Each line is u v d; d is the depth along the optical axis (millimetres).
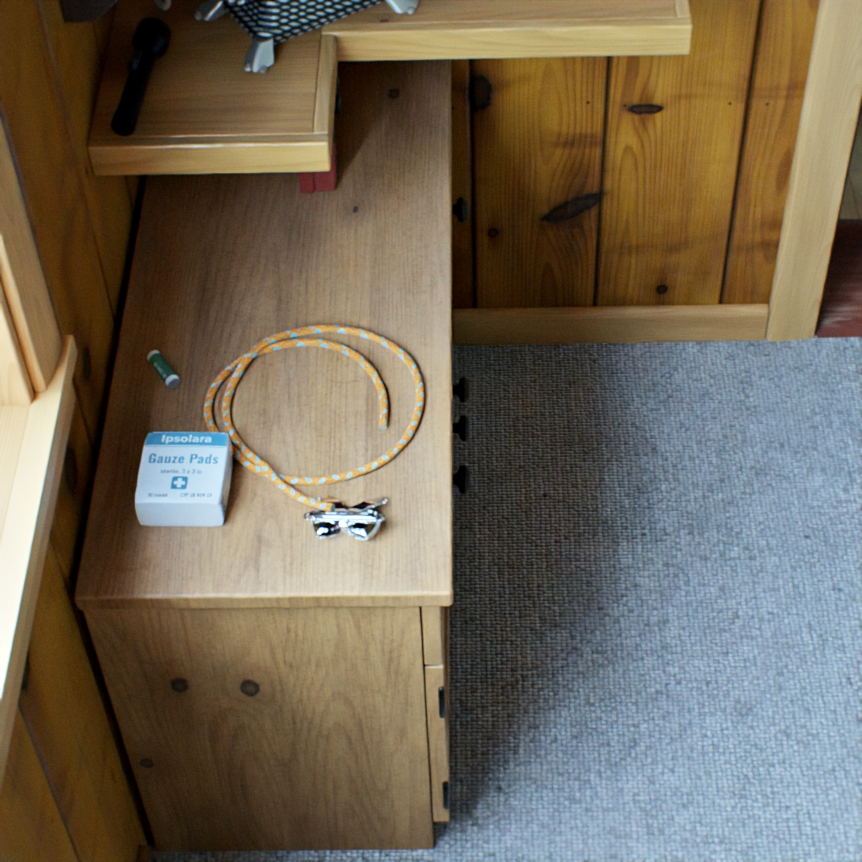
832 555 2279
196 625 1672
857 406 2450
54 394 1524
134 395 1794
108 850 1806
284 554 1652
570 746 2101
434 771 1883
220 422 1766
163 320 1866
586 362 2522
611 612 2229
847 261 2630
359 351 1827
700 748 2094
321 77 1812
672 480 2371
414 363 1803
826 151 2271
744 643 2192
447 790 1907
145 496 1654
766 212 2372
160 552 1658
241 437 1752
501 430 2440
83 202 1732
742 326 2519
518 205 2365
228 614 1658
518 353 2537
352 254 1926
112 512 1692
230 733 1822
